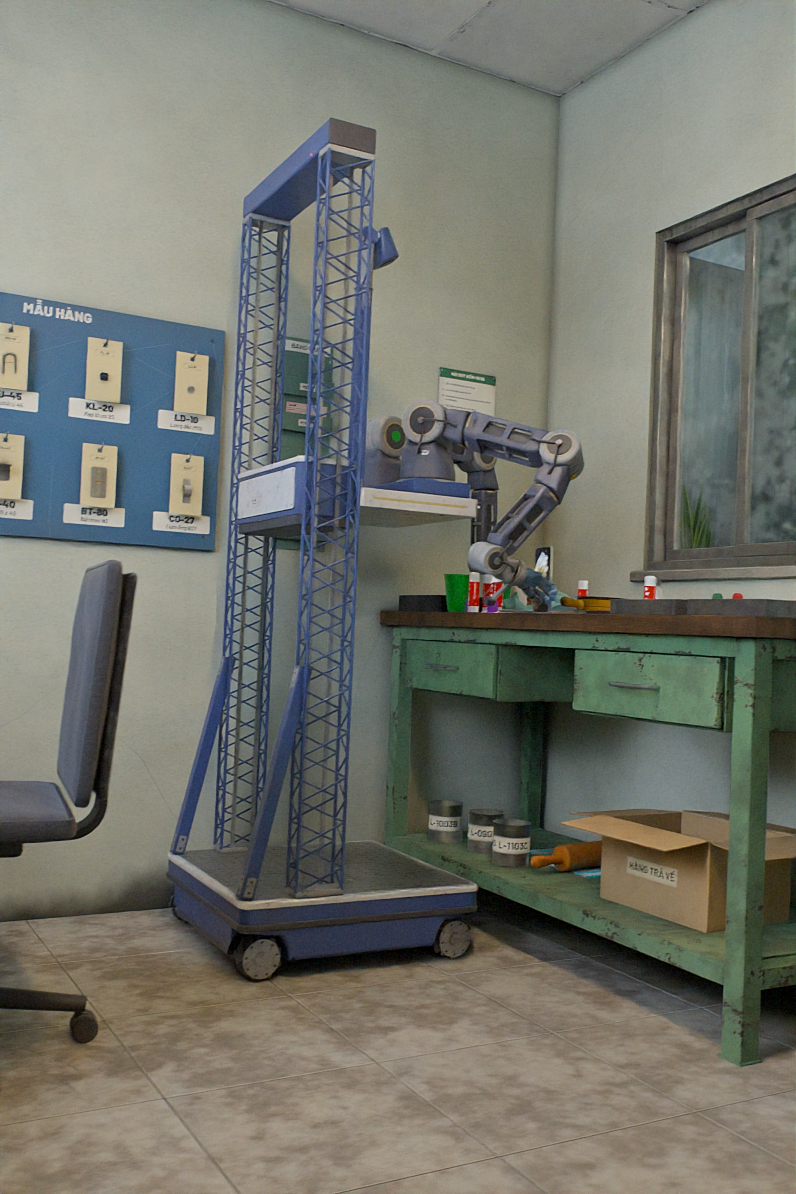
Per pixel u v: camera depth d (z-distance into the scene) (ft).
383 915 8.582
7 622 9.517
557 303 12.186
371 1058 6.840
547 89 12.170
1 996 6.723
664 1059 7.019
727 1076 6.787
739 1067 6.940
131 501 9.967
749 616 6.947
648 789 10.545
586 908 8.393
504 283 11.968
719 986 8.562
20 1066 6.484
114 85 9.961
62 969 8.293
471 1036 7.277
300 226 10.826
